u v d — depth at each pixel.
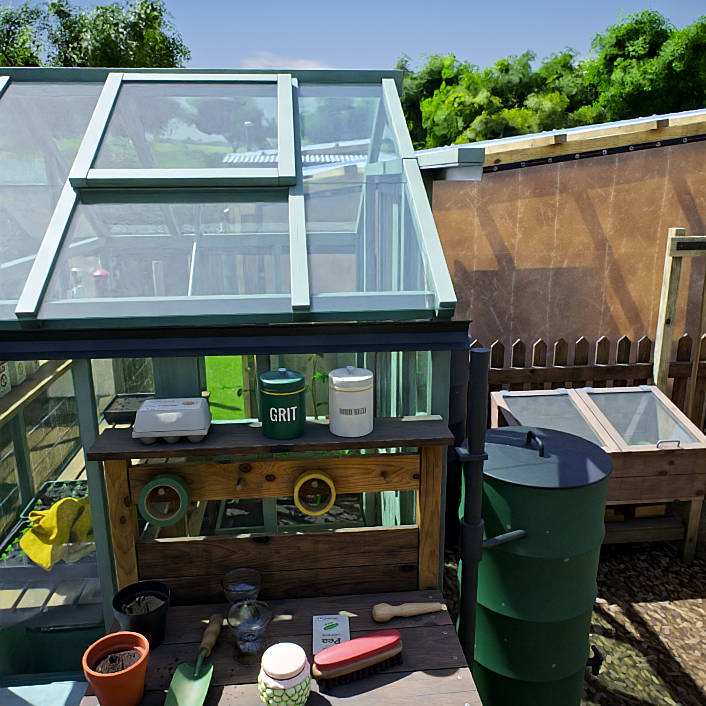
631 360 4.022
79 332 1.376
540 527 1.639
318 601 1.545
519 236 3.755
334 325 1.410
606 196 3.742
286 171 1.696
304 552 1.535
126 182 1.655
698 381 3.608
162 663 1.350
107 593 1.592
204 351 1.398
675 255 3.282
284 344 1.425
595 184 3.717
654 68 29.631
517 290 3.841
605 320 3.939
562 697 1.801
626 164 3.704
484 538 1.725
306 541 1.528
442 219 3.688
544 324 3.912
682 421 3.148
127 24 28.897
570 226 3.769
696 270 3.914
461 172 1.571
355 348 1.426
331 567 1.558
